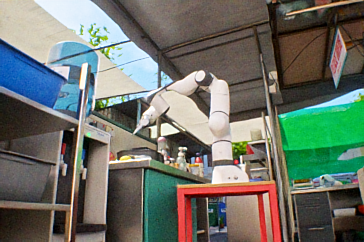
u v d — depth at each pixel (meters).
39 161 0.762
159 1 2.373
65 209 0.760
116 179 1.320
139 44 2.754
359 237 3.158
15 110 0.737
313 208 3.037
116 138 1.928
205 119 5.379
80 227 0.974
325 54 2.263
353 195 3.407
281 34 2.089
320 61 2.400
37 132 0.944
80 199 1.206
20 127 0.886
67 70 1.199
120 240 1.203
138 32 2.765
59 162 1.079
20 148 1.078
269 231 2.644
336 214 3.041
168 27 2.741
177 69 3.489
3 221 0.985
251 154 4.218
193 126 5.726
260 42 3.074
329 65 2.450
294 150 6.782
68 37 2.839
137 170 1.290
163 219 1.342
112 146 1.867
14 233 0.941
